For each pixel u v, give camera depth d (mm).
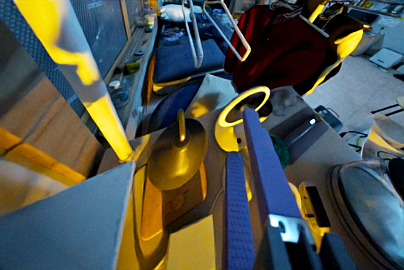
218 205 288
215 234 255
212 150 376
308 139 454
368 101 1519
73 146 242
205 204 286
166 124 752
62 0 102
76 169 253
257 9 607
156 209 261
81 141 265
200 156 241
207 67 1155
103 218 91
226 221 117
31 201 185
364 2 2908
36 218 86
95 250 80
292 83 411
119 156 293
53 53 115
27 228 83
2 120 136
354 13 3076
